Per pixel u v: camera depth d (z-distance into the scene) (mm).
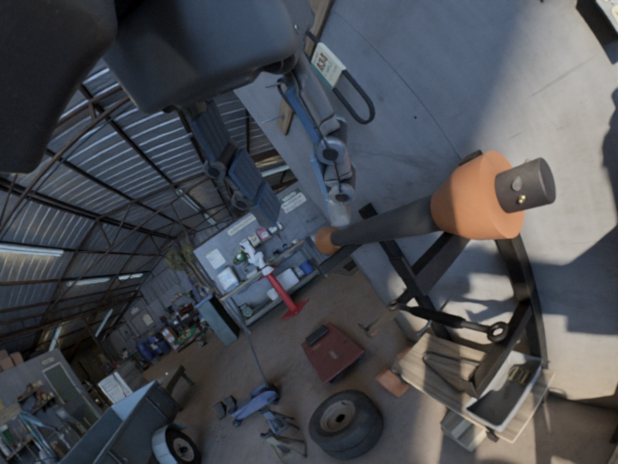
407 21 363
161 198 5935
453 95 406
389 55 468
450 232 354
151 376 5460
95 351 8348
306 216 5462
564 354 374
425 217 398
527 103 273
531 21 163
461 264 692
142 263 9540
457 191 289
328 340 2144
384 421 993
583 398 269
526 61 224
